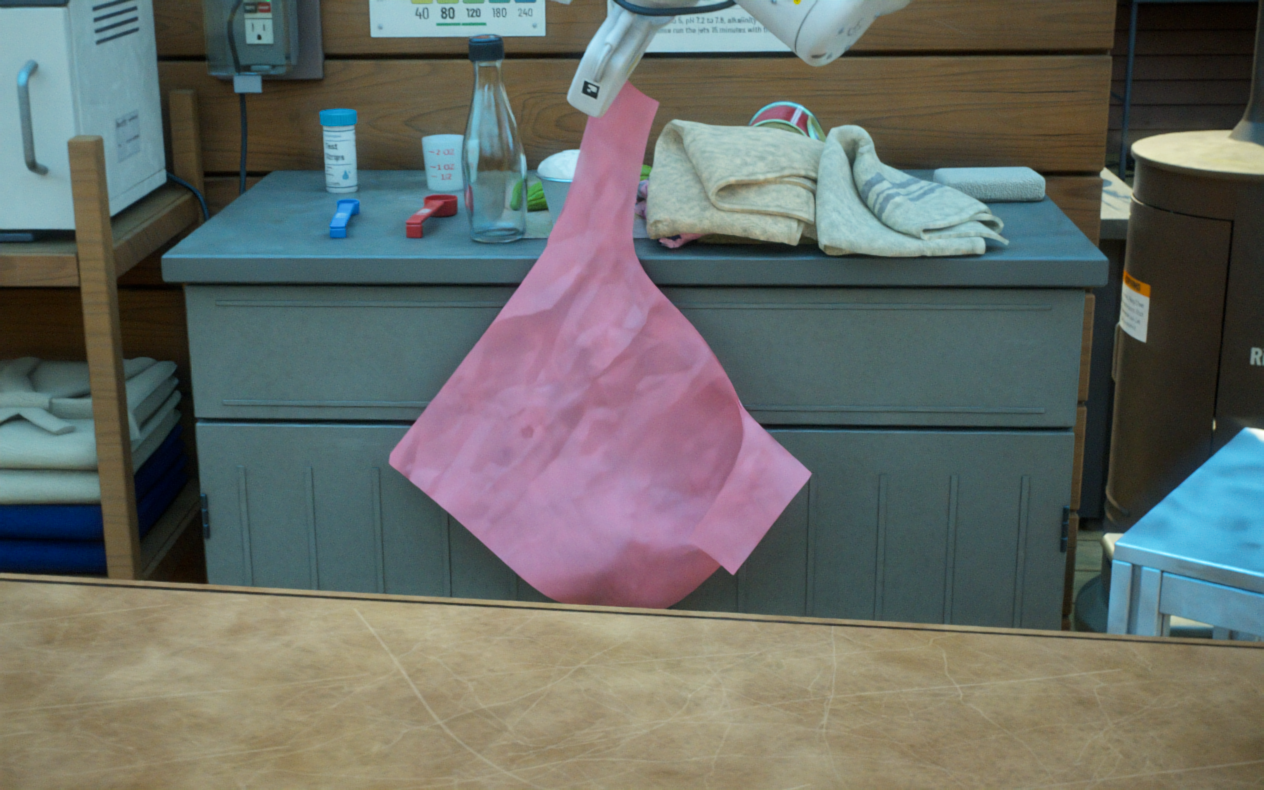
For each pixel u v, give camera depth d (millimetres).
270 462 1798
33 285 1839
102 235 1818
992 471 1739
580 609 805
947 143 2107
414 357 1753
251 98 2159
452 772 661
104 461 1889
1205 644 785
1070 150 2097
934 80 2087
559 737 688
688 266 1689
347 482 1797
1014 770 672
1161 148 2700
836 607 1793
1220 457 1638
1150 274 2683
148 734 684
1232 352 2608
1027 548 1759
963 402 1721
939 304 1694
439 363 1753
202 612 794
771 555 1783
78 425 1983
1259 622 1392
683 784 656
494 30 2109
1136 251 2718
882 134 2110
